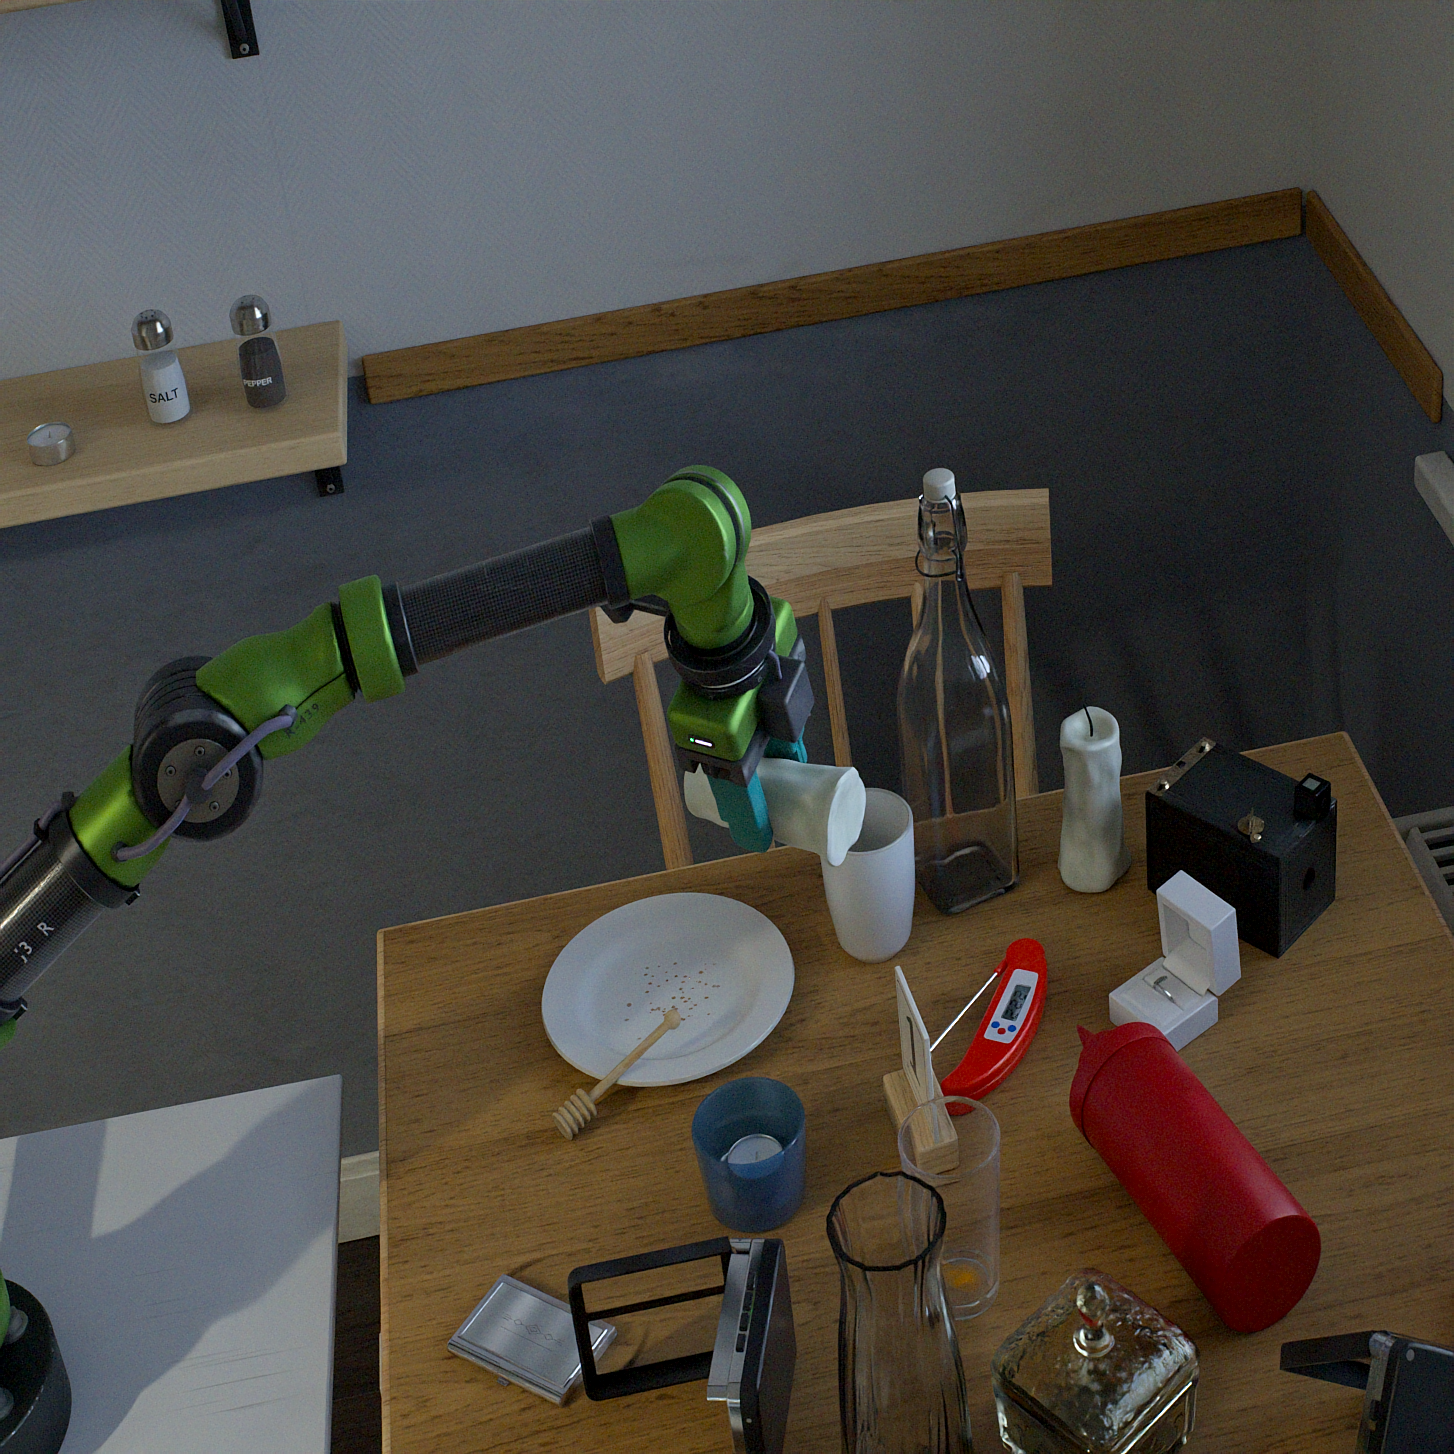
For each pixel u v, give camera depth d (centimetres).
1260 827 181.3
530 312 233.3
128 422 218.2
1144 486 254.5
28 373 226.9
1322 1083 173.4
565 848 261.4
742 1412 145.6
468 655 248.8
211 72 217.6
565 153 226.9
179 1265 172.0
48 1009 258.6
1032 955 183.2
